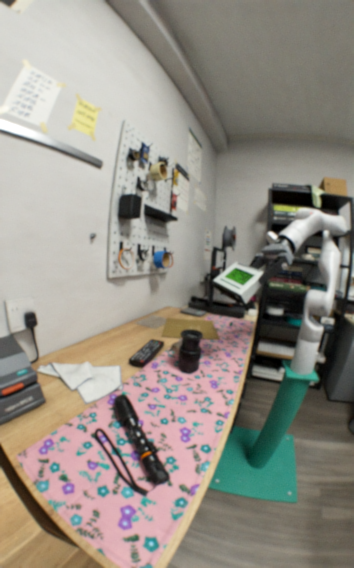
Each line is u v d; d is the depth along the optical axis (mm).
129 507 130
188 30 427
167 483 174
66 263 533
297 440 833
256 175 1672
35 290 444
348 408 978
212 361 538
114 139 579
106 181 610
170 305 1252
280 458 721
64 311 547
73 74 303
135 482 168
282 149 1471
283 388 627
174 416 317
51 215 450
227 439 929
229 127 1509
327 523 256
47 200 424
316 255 1399
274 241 538
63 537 95
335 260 554
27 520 69
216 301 1328
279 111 1076
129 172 681
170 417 313
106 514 114
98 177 571
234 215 1866
